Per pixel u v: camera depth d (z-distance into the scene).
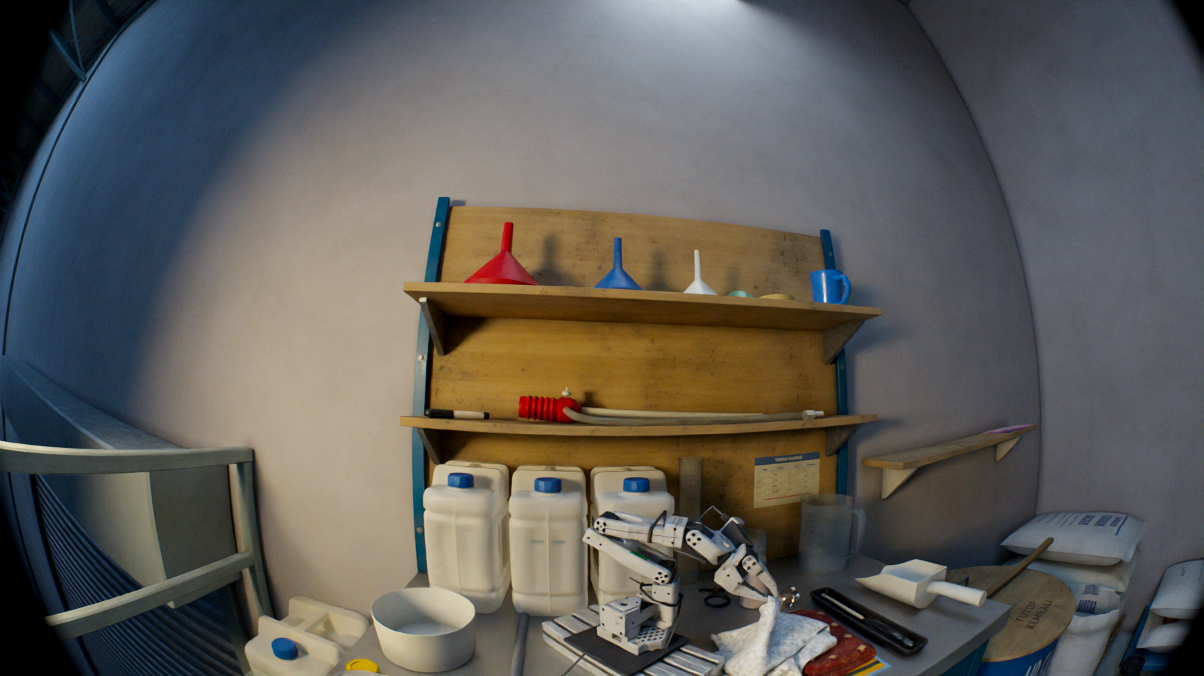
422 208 0.957
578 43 1.147
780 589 0.699
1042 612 0.414
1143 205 0.529
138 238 0.746
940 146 1.379
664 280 0.976
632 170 1.065
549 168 1.030
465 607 0.528
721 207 1.083
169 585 0.308
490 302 0.762
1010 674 0.332
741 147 1.143
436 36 1.084
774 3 1.394
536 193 1.010
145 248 0.752
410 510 0.809
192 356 0.752
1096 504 0.727
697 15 1.273
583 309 0.816
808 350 1.000
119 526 0.317
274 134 0.927
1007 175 1.381
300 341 0.838
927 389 1.086
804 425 0.779
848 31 1.458
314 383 0.826
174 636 0.474
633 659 0.429
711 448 0.912
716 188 1.094
